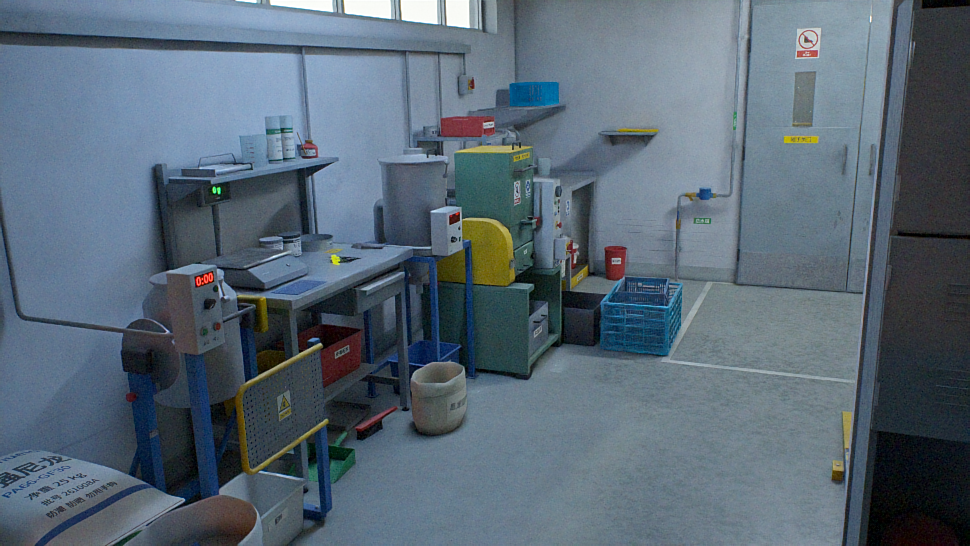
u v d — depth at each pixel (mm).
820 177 6023
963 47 1477
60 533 2109
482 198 4490
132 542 2101
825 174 6005
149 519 2279
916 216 1571
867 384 1879
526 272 4897
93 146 2947
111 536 2188
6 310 2678
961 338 1591
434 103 5460
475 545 2943
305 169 4082
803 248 6187
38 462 2426
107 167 3011
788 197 6143
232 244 3682
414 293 5391
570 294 5472
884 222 1755
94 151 2953
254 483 3125
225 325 2753
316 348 2917
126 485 2320
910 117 1536
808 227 6138
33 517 2132
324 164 4035
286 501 2930
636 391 4336
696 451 3633
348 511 3197
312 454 3665
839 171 5963
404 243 4133
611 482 3374
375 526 3085
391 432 3904
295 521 3007
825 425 3868
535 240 4862
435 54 5421
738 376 4516
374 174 4799
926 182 1551
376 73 4736
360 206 4679
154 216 3240
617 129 6590
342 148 4461
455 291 4593
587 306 5445
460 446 3737
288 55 3960
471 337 4531
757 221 6272
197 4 3374
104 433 3089
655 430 3856
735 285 6443
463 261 4530
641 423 3937
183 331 2392
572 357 4884
